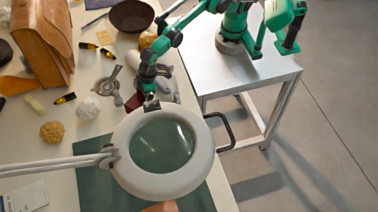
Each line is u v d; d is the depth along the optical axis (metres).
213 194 0.884
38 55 0.940
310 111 2.027
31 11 0.884
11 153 0.940
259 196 1.705
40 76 1.000
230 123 1.958
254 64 1.291
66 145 0.957
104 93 1.061
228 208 0.863
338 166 1.819
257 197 1.702
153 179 0.547
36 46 0.911
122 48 1.191
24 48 0.904
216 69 1.271
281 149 1.867
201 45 1.345
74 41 1.203
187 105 1.051
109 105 1.043
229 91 1.240
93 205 0.855
